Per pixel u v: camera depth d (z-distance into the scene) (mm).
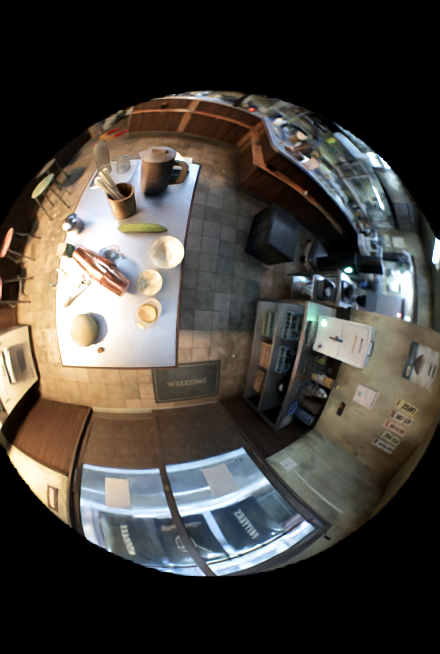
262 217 1349
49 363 947
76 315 376
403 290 1738
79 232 318
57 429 684
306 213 1449
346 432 892
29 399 674
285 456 984
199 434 1312
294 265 1927
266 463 938
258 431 1352
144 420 1412
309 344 1097
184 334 1536
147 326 518
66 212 646
